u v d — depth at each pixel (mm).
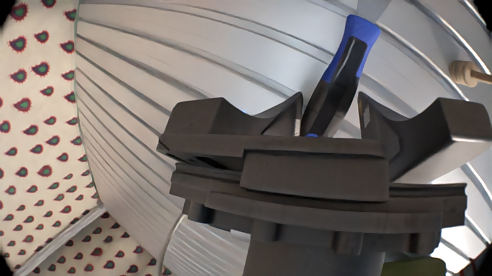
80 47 293
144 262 599
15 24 115
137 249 627
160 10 175
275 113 95
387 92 129
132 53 221
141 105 251
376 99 127
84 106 372
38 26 184
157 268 65
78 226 526
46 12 181
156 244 500
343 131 151
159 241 472
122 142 335
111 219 680
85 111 378
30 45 186
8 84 161
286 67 150
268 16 137
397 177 53
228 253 321
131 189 397
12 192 228
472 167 89
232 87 179
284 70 152
